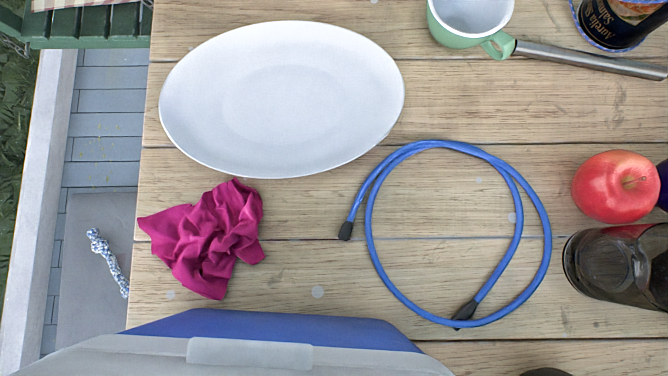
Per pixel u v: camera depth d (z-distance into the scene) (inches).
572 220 16.16
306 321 13.49
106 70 47.85
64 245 40.19
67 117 46.13
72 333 38.25
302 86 17.00
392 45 17.67
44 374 6.79
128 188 45.03
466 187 16.41
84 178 45.23
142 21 30.32
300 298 15.50
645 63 16.88
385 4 18.08
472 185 16.43
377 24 17.87
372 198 16.01
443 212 16.20
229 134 16.49
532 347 15.19
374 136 15.85
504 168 16.13
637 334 15.30
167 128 15.73
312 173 15.34
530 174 16.53
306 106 16.82
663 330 15.33
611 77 17.42
